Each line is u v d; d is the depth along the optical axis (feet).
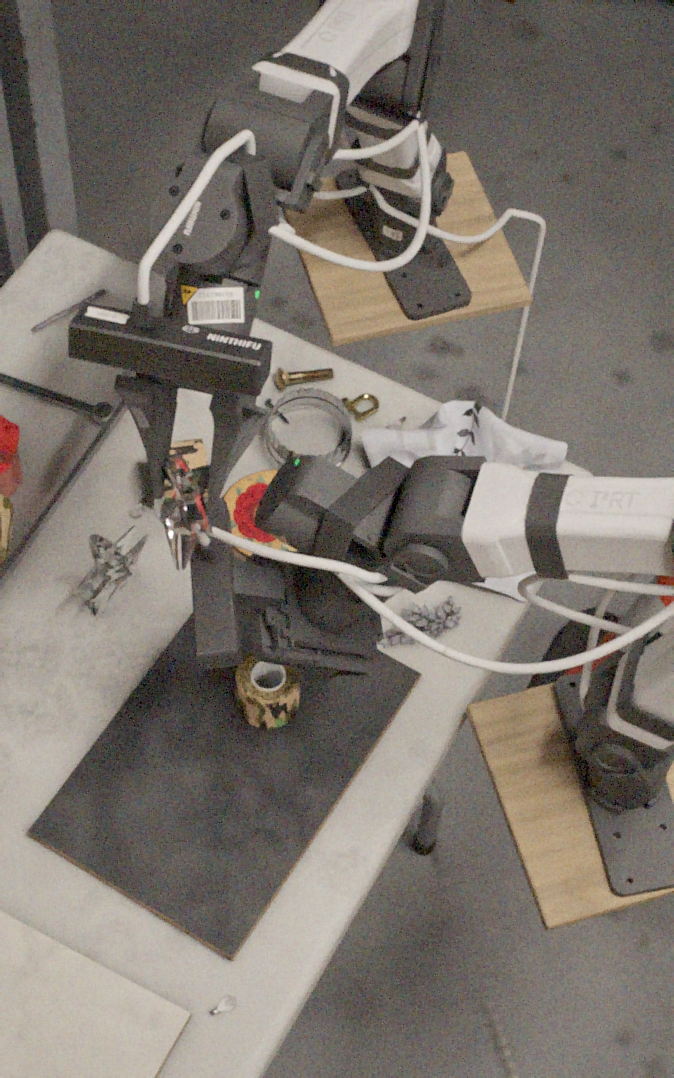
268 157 3.729
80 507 5.178
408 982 6.936
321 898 4.585
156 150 9.186
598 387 8.494
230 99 3.745
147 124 9.282
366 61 4.092
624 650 6.640
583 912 4.545
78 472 5.137
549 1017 6.882
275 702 4.663
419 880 7.161
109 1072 4.294
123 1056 4.317
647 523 3.582
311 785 4.718
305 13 9.780
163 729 4.786
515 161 9.247
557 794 4.716
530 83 9.560
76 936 4.504
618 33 9.806
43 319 5.534
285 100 3.764
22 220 6.062
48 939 4.465
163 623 4.989
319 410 5.393
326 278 5.607
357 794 4.742
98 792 4.682
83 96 9.375
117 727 4.783
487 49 9.687
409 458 5.175
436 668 4.950
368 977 6.941
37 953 4.445
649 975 6.985
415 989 6.922
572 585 7.913
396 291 5.548
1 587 4.992
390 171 5.050
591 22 9.843
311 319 8.638
